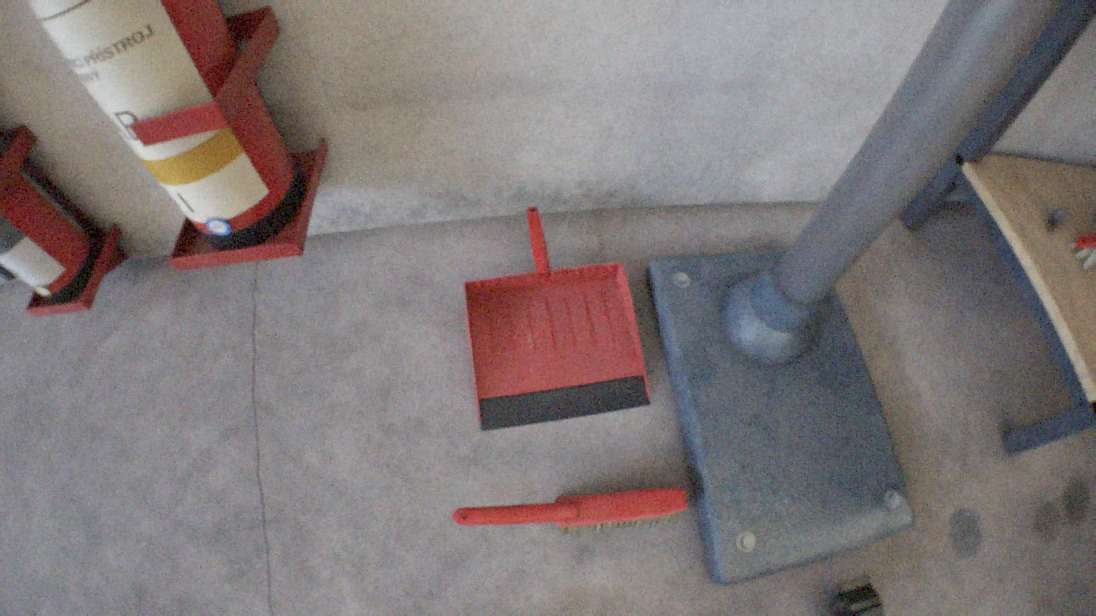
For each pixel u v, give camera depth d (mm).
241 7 420
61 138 491
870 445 548
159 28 291
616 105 621
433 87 566
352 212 755
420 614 496
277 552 524
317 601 495
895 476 524
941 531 519
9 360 641
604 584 518
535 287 726
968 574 480
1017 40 204
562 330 693
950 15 237
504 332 691
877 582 494
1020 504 522
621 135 672
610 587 516
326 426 617
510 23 499
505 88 581
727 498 524
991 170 627
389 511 561
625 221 804
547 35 517
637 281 742
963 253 787
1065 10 371
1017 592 450
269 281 740
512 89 583
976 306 720
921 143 307
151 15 279
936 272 760
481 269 752
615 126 655
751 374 607
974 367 654
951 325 699
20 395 606
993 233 599
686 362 617
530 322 699
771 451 552
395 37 495
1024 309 716
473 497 574
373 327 697
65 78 417
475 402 640
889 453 541
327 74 522
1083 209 598
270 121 479
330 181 685
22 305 709
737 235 793
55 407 601
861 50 536
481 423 622
